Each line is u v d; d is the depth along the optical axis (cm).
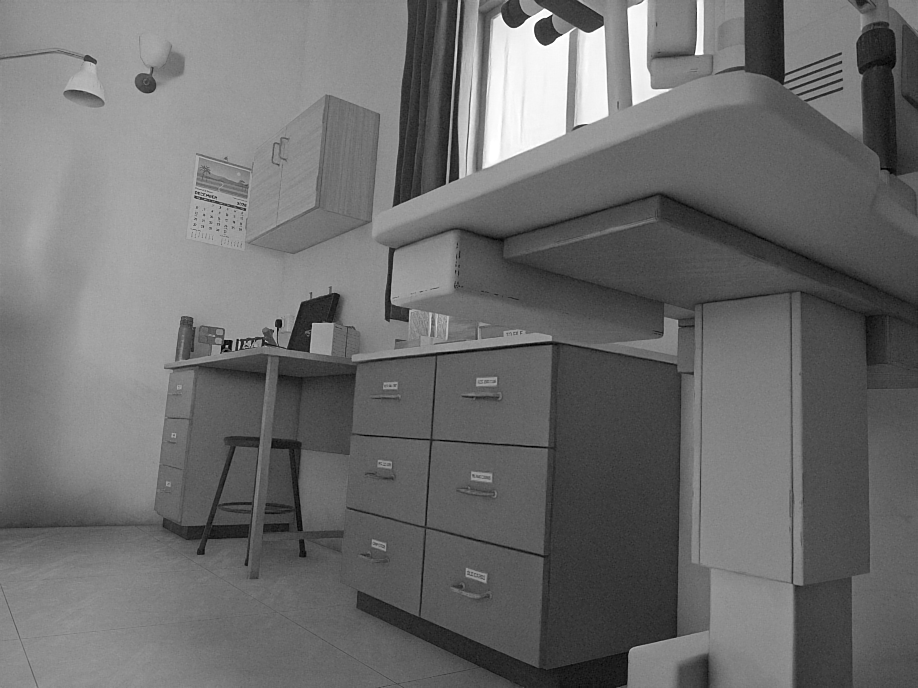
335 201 285.5
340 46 347.9
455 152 242.6
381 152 297.5
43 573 209.3
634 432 150.1
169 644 151.2
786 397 77.8
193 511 287.1
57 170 305.7
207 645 152.3
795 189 55.2
